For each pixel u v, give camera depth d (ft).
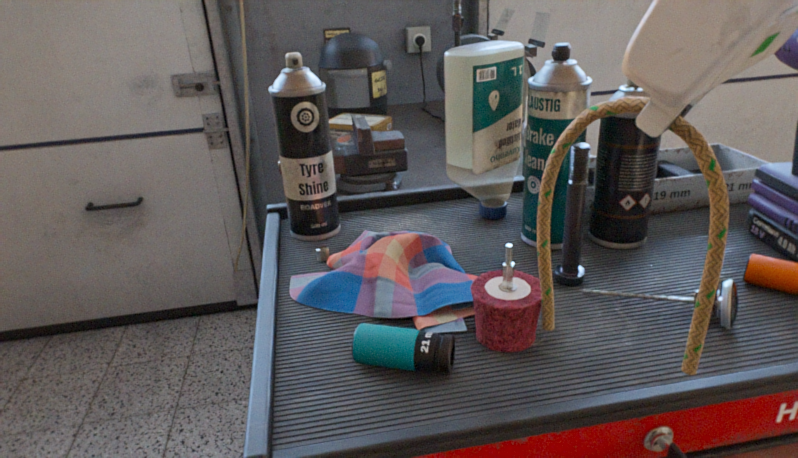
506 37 6.979
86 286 7.399
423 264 2.090
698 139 1.146
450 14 6.942
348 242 2.378
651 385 1.492
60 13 6.055
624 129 1.993
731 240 2.210
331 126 5.366
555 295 1.920
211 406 6.221
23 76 6.246
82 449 5.743
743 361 1.562
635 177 2.054
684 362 1.339
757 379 1.469
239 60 6.734
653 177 2.086
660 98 0.882
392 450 1.353
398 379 1.566
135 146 6.765
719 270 1.214
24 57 6.171
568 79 1.944
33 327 7.504
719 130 8.057
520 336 1.622
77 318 7.566
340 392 1.535
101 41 6.234
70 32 6.146
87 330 7.725
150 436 5.858
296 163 2.253
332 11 6.696
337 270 1.927
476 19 6.776
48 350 7.346
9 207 6.809
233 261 7.606
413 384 1.547
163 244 7.340
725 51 0.793
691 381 1.474
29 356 7.248
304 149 2.226
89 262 7.269
